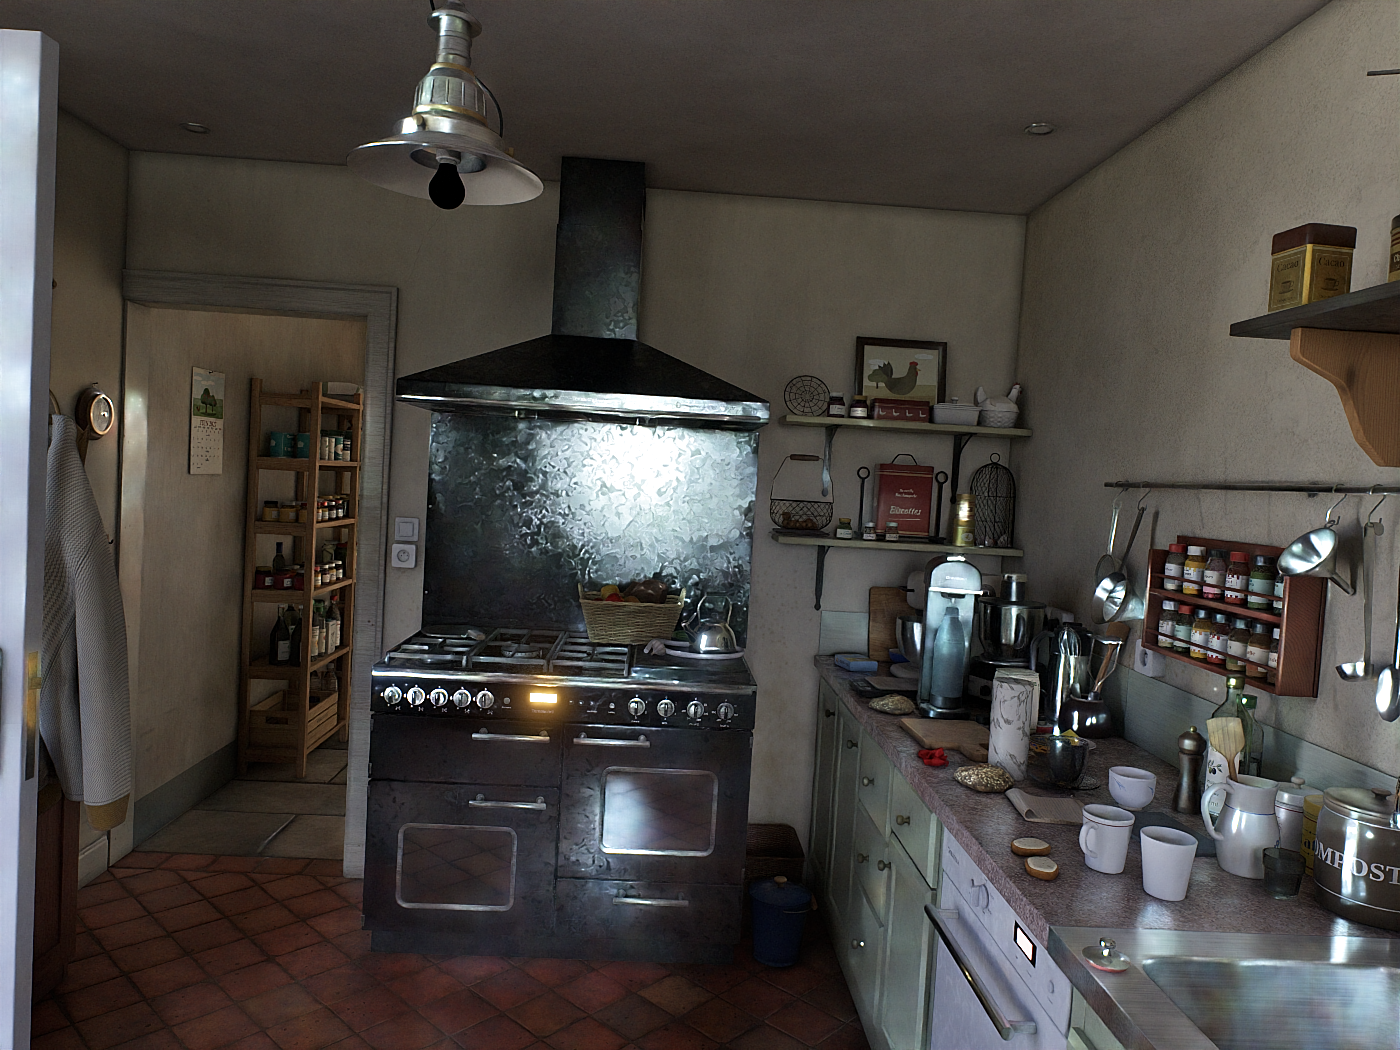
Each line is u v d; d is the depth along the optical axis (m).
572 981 2.739
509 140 2.867
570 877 2.747
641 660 2.819
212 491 3.917
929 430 3.183
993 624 2.689
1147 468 2.404
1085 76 2.204
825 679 3.256
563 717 2.711
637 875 2.742
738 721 2.734
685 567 3.325
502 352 2.899
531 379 2.812
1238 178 2.086
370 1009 2.537
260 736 4.341
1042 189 3.030
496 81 2.432
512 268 3.258
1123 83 2.229
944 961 1.900
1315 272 1.521
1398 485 1.586
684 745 2.730
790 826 3.351
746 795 2.745
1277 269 1.583
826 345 3.317
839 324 3.316
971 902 1.685
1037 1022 1.453
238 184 3.206
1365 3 1.727
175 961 2.714
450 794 2.707
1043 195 3.089
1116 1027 1.140
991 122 2.509
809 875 3.402
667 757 2.730
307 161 3.190
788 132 2.667
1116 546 2.542
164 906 3.035
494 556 3.295
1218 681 2.054
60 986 2.556
